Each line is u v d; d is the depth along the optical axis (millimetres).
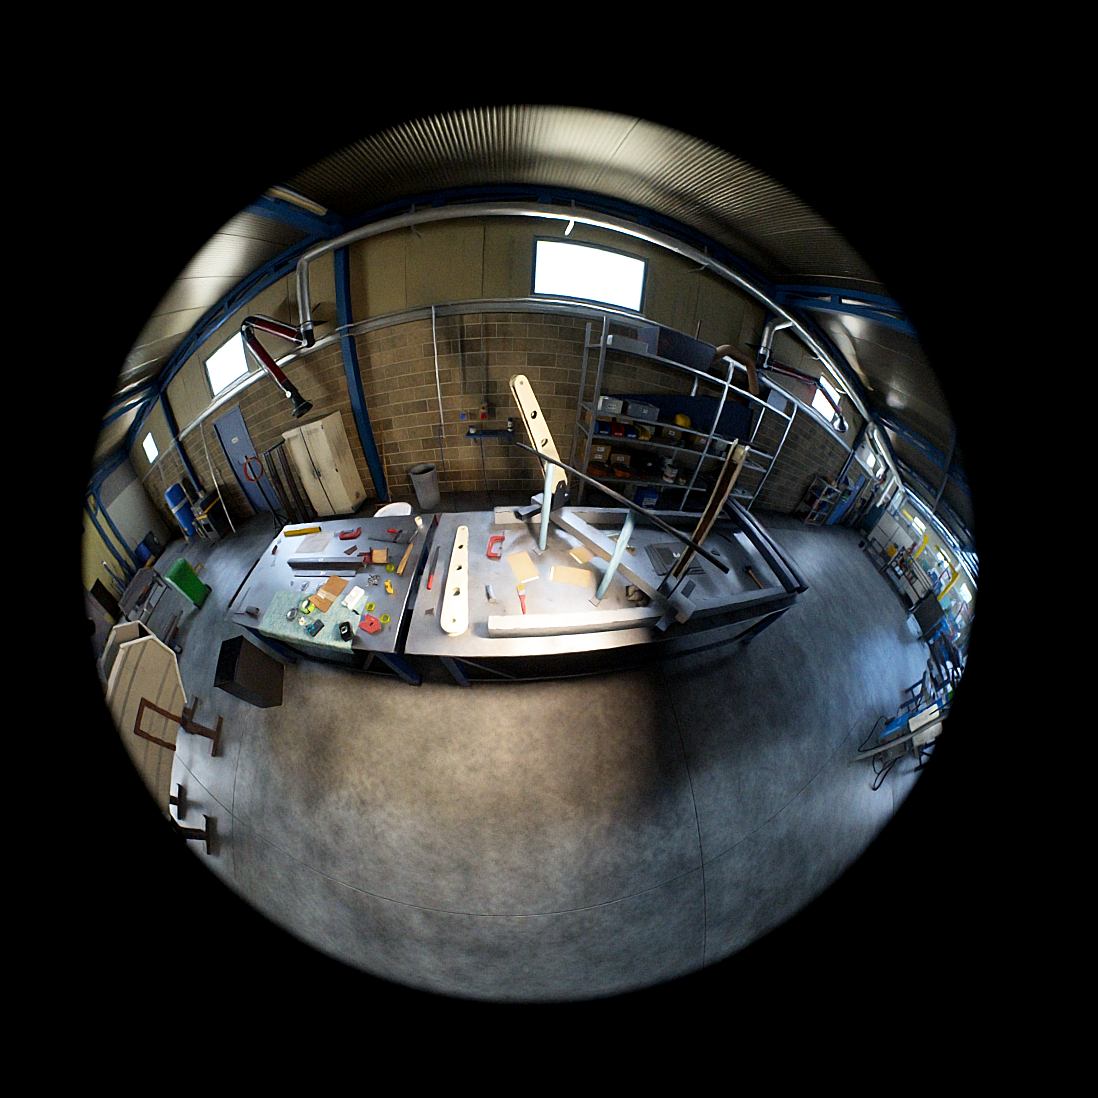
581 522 1699
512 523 1977
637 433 2599
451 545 1768
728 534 2066
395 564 1607
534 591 1506
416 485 3290
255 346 1189
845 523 4882
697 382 2490
